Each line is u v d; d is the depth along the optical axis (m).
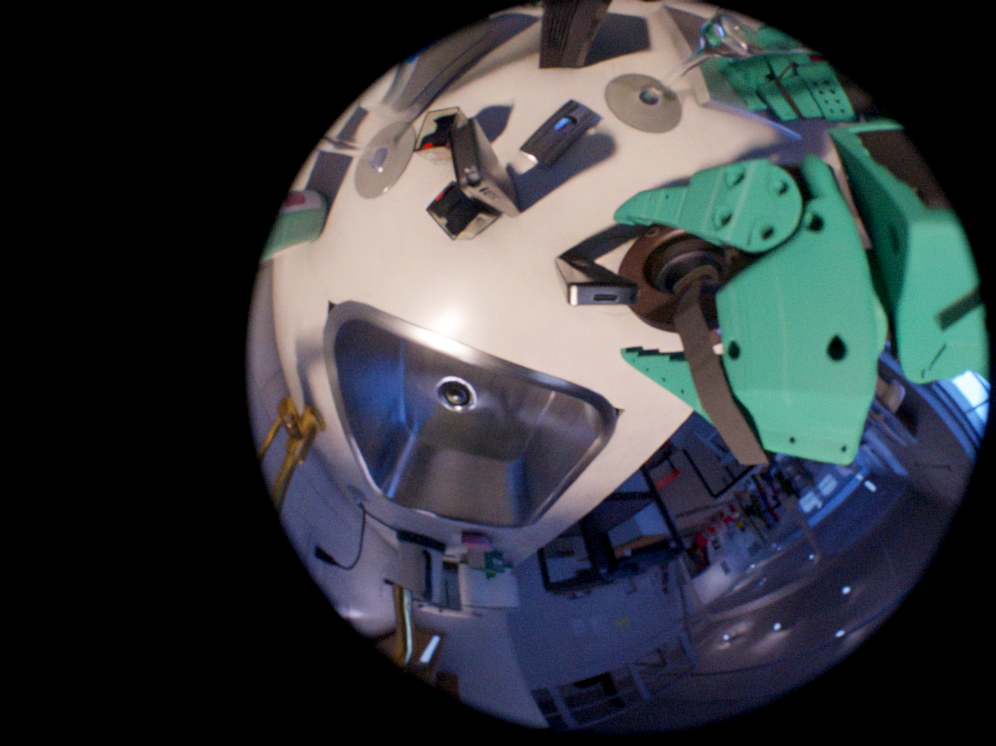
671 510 3.893
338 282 0.068
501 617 0.547
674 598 2.038
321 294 0.059
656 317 0.111
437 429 0.368
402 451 0.302
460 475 0.380
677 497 3.484
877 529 1.495
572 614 1.338
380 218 0.068
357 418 0.148
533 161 0.093
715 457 2.897
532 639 0.860
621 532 1.510
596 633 1.184
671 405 0.273
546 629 1.042
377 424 0.209
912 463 1.007
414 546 0.284
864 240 0.543
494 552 0.450
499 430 0.424
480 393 0.362
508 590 0.436
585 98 0.072
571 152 0.099
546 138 0.084
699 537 7.994
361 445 0.157
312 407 0.082
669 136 0.103
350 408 0.131
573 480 0.304
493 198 0.056
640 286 0.125
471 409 0.372
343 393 0.114
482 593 0.366
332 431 0.113
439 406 0.343
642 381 0.232
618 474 0.336
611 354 0.201
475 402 0.367
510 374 0.177
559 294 0.156
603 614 1.462
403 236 0.086
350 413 0.131
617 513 1.132
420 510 0.256
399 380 0.277
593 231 0.137
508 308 0.148
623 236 0.145
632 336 0.197
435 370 0.305
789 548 6.287
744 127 0.099
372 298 0.095
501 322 0.152
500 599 0.386
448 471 0.366
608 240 0.144
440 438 0.383
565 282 0.064
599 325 0.181
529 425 0.443
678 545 0.870
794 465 3.282
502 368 0.171
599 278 0.068
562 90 0.063
